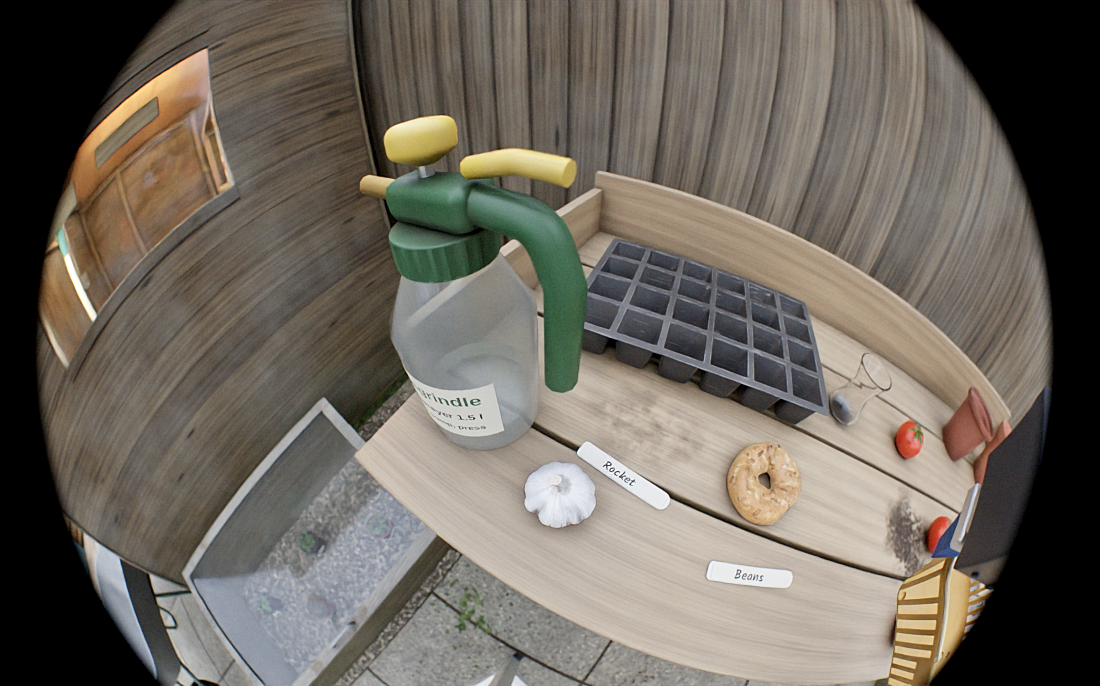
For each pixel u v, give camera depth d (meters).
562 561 0.221
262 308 0.707
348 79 0.588
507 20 0.425
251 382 0.734
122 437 0.252
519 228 0.138
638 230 0.543
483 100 0.607
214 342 0.576
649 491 0.258
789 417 0.289
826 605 0.146
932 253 0.244
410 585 0.746
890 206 0.276
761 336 0.341
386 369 1.317
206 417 0.583
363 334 1.134
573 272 0.148
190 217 0.383
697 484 0.261
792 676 0.104
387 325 1.232
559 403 0.328
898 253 0.310
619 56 0.409
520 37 0.447
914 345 0.295
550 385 0.212
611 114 0.504
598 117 0.521
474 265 0.176
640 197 0.497
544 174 0.118
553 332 0.173
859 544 0.177
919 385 0.306
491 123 0.644
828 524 0.206
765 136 0.370
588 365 0.363
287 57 0.377
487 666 0.635
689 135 0.455
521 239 0.142
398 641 0.660
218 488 0.636
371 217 0.949
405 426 0.307
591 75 0.461
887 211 0.287
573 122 0.560
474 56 0.523
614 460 0.281
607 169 0.597
